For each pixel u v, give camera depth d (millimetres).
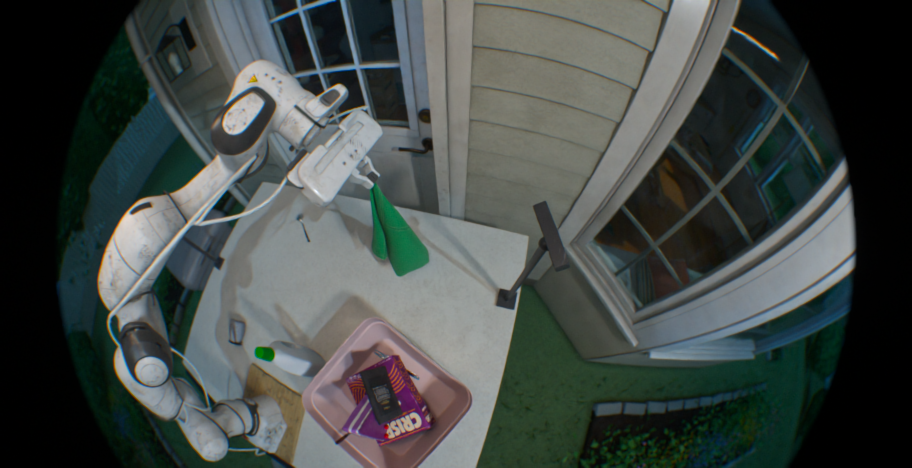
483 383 661
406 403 523
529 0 323
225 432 291
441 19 397
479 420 607
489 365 686
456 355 701
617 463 896
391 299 781
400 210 941
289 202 977
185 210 229
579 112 543
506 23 391
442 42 452
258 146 271
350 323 741
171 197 194
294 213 946
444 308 769
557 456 1116
